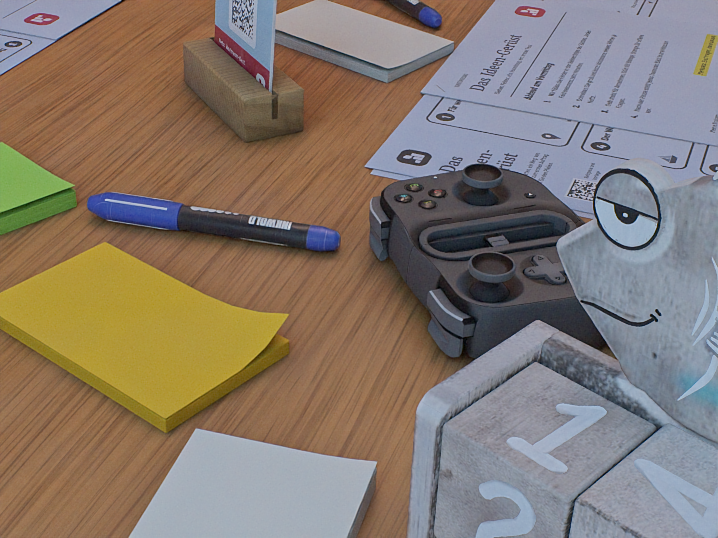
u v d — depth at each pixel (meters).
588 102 0.802
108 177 0.696
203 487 0.465
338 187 0.695
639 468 0.366
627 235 0.374
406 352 0.562
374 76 0.827
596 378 0.405
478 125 0.769
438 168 0.717
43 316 0.562
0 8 0.911
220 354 0.542
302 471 0.474
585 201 0.688
